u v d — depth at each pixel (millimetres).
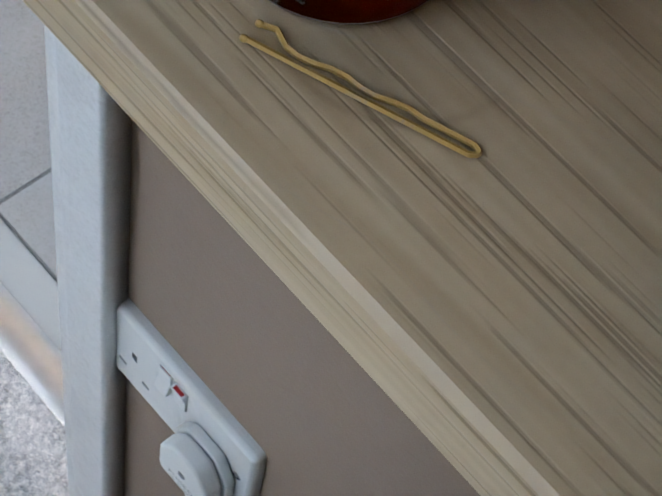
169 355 1040
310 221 334
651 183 347
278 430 978
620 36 363
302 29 356
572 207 342
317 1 349
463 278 332
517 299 331
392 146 344
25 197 1645
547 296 332
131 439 1230
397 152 344
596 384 324
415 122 348
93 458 1264
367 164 342
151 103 354
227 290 918
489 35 360
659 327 331
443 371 322
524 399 321
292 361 902
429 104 350
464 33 359
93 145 895
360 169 341
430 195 340
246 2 357
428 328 326
